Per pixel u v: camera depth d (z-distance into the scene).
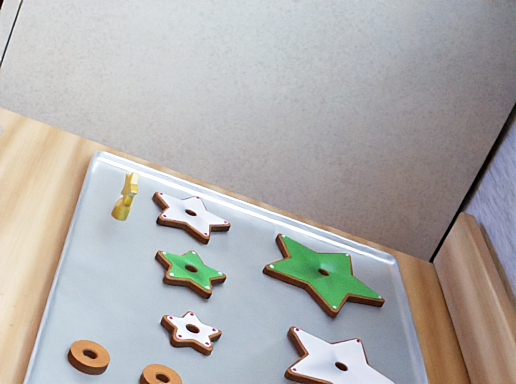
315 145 1.102
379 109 1.085
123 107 1.078
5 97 1.069
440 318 1.002
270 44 1.050
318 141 1.100
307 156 1.108
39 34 1.039
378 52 1.056
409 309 0.961
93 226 0.882
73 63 1.054
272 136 1.097
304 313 0.898
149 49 1.050
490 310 0.926
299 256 0.971
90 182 0.949
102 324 0.762
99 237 0.870
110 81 1.065
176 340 0.771
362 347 0.871
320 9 1.034
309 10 1.035
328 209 1.137
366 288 0.969
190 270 0.879
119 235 0.887
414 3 1.033
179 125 1.089
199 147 1.101
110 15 1.032
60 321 0.743
